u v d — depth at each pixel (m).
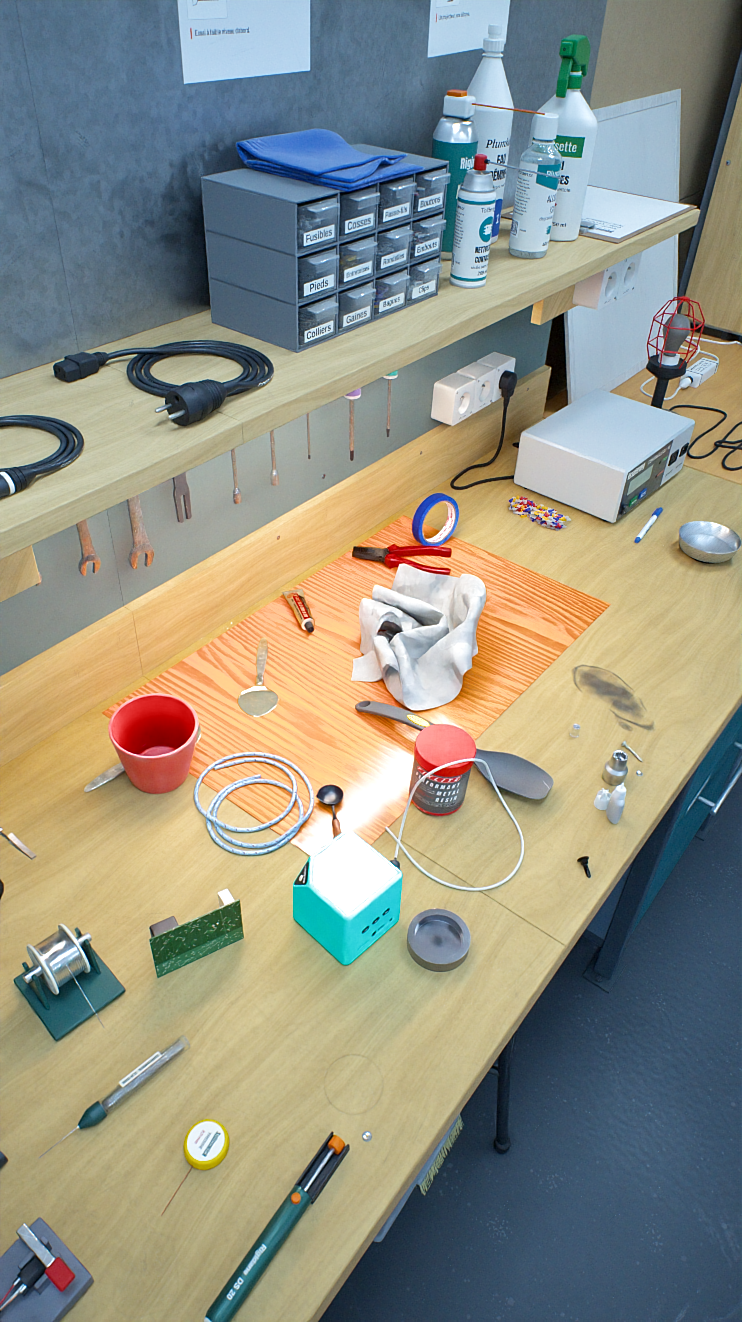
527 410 1.981
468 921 1.021
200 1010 0.926
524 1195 1.629
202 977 0.955
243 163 1.092
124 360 1.011
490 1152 1.682
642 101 2.004
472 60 1.353
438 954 0.981
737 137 2.235
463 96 1.238
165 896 1.030
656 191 2.152
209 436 0.876
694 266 2.442
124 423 0.890
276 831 1.107
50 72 0.864
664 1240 1.584
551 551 1.627
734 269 2.385
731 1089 1.792
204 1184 0.802
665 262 2.274
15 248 0.909
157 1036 0.904
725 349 2.439
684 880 2.177
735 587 1.561
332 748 1.220
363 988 0.952
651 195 2.137
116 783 1.159
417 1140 0.837
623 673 1.370
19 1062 0.879
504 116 1.305
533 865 1.085
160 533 1.248
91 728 1.234
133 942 0.983
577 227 1.442
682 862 2.219
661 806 1.166
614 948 1.888
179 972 0.958
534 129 1.282
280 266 0.999
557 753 1.232
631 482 1.663
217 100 1.025
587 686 1.342
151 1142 0.827
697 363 2.274
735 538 1.626
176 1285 0.744
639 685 1.350
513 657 1.387
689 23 2.048
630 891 1.769
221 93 1.026
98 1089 0.862
